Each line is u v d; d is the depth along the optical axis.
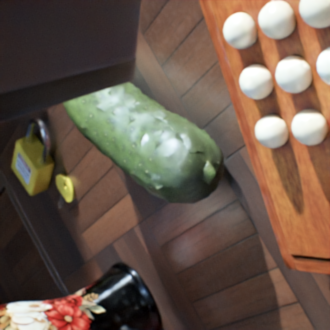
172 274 0.530
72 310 0.546
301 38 0.291
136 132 0.418
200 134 0.407
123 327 0.558
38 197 0.684
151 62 0.445
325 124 0.297
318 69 0.278
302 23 0.287
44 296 0.783
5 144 0.700
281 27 0.288
